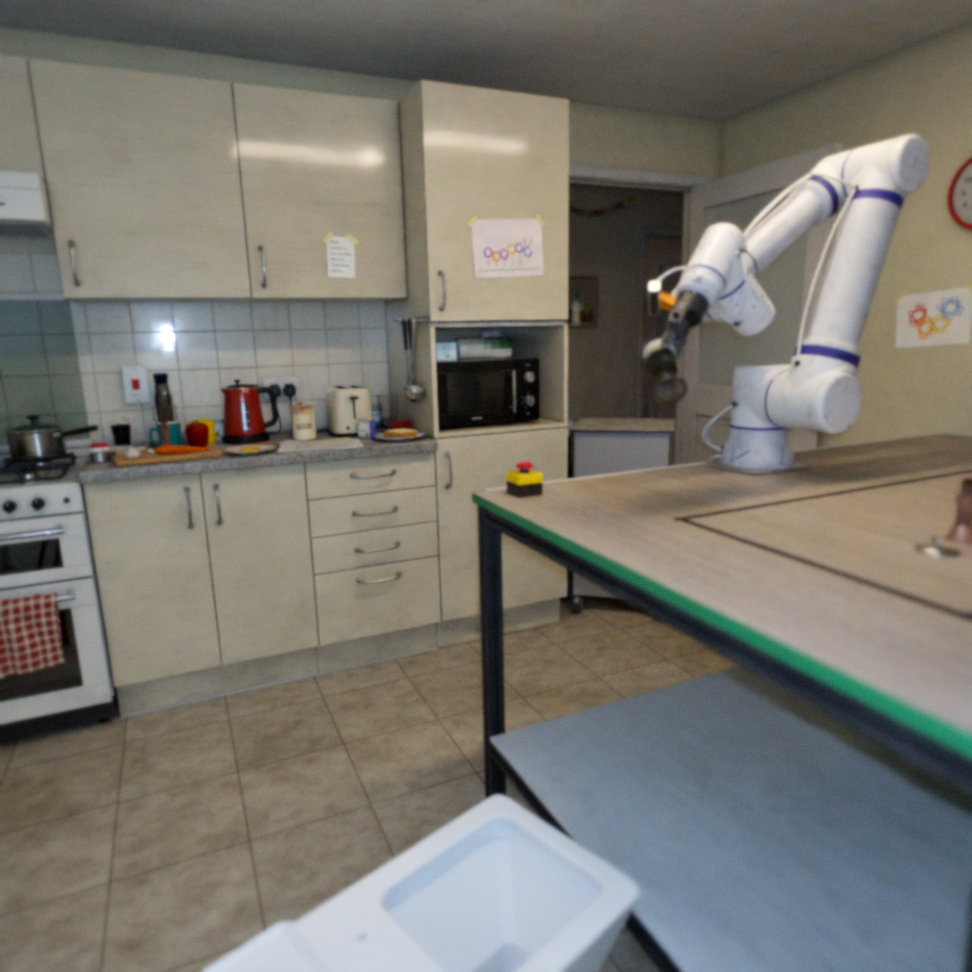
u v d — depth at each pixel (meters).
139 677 2.379
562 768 1.723
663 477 1.889
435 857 1.237
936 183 2.663
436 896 1.233
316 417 3.028
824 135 3.077
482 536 1.770
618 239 5.312
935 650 0.853
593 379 5.460
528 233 2.659
